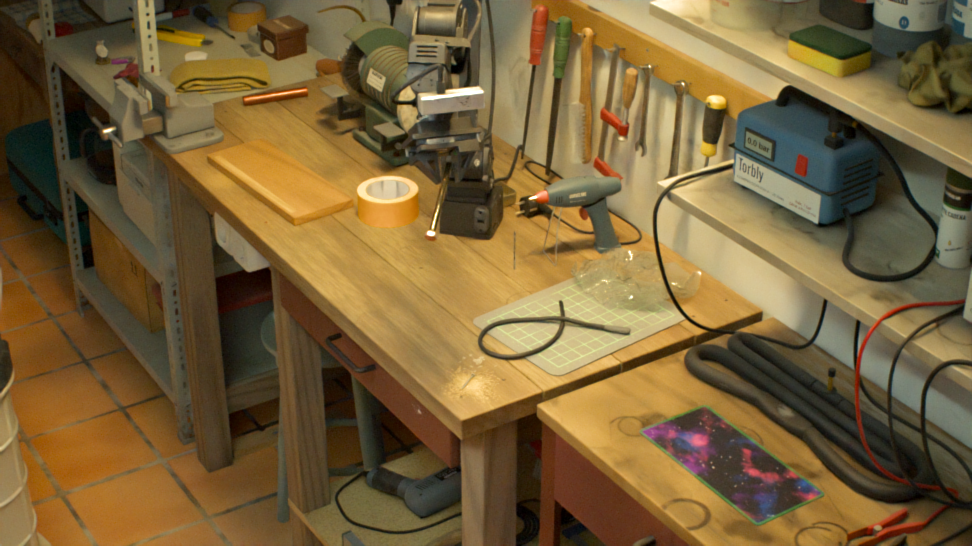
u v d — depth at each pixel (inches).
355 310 107.65
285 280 118.30
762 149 92.00
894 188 94.96
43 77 164.97
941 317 81.69
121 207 157.10
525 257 113.86
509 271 112.15
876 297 84.19
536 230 117.30
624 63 115.01
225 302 154.00
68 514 144.12
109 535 141.63
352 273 111.91
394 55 126.14
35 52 162.48
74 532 141.89
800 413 96.23
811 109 93.17
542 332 105.07
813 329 105.10
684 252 115.14
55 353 167.58
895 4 81.12
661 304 108.11
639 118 115.32
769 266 107.29
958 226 85.29
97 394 161.00
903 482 88.24
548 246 115.23
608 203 121.73
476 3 95.08
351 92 138.92
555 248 114.98
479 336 104.25
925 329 81.43
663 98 112.22
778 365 100.62
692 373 101.08
